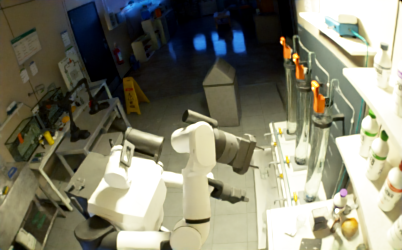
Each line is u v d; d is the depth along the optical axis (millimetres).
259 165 2139
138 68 5945
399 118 381
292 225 959
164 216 2216
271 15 5034
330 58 1040
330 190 1264
